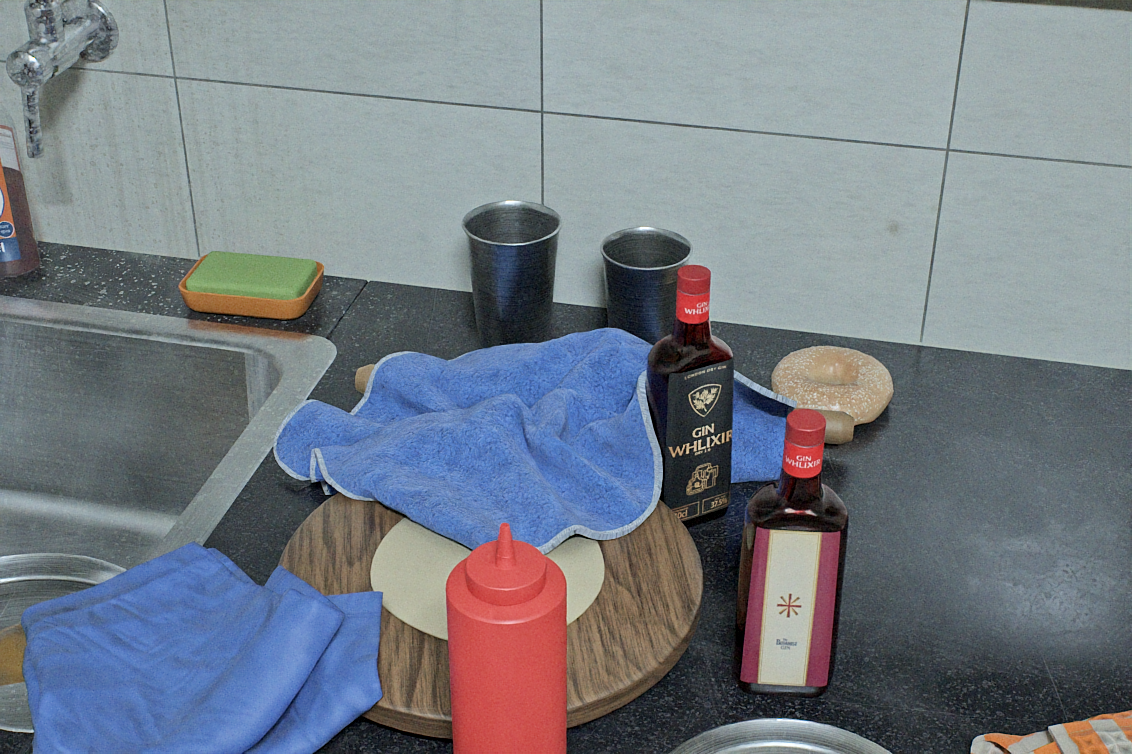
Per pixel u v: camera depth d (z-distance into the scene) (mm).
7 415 1290
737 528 1009
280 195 1277
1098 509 1027
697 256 1217
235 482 1048
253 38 1210
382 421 1099
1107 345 1174
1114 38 1058
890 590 956
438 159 1226
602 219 1219
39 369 1259
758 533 817
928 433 1102
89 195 1321
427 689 830
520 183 1220
